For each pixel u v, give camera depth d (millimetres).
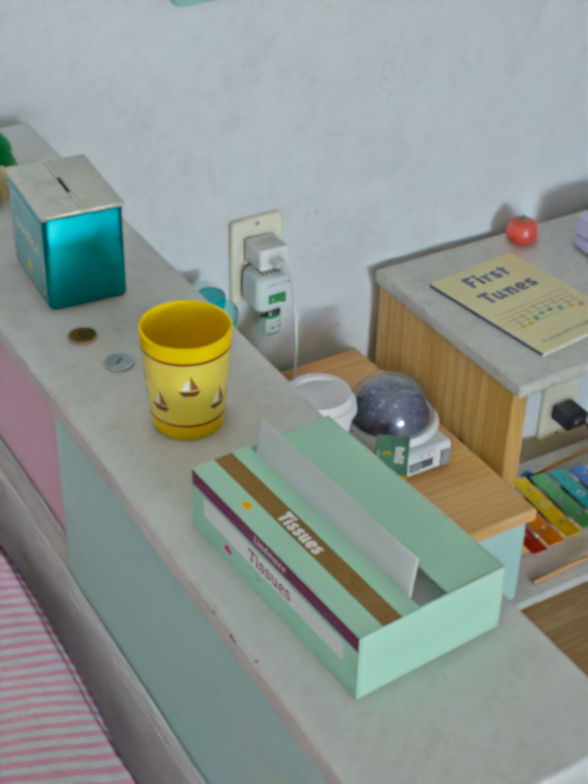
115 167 1581
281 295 1728
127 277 1193
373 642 777
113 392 1048
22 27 1436
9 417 1288
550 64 1854
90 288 1147
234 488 875
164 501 941
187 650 951
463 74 1783
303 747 783
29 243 1150
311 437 922
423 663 819
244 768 914
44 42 1457
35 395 1183
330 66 1666
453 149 1842
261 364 1084
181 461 979
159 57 1538
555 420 2234
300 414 1029
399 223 1860
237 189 1688
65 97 1503
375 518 854
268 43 1603
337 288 1862
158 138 1591
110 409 1029
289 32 1610
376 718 785
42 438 1203
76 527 1121
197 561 891
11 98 1470
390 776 751
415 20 1697
